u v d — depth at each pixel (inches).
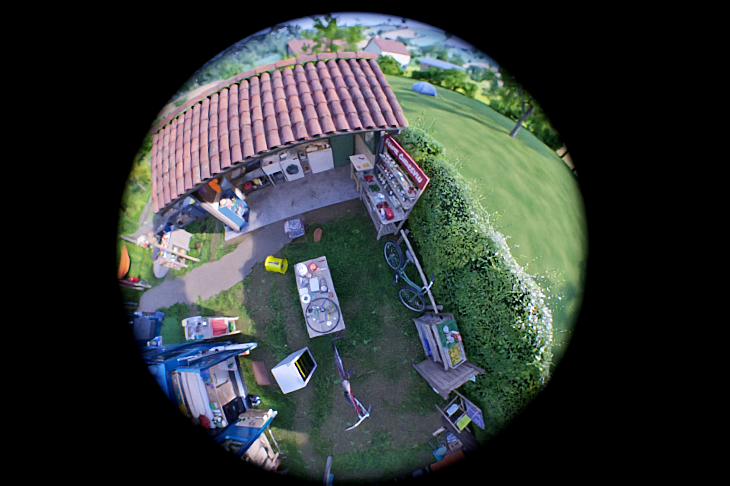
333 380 91.99
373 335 106.51
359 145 144.97
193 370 35.92
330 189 162.93
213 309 109.94
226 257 132.01
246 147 56.75
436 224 85.68
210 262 129.56
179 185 51.15
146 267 123.77
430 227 92.55
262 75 49.41
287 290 120.37
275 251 134.45
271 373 91.64
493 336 52.37
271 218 148.98
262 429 46.66
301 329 108.03
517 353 38.01
